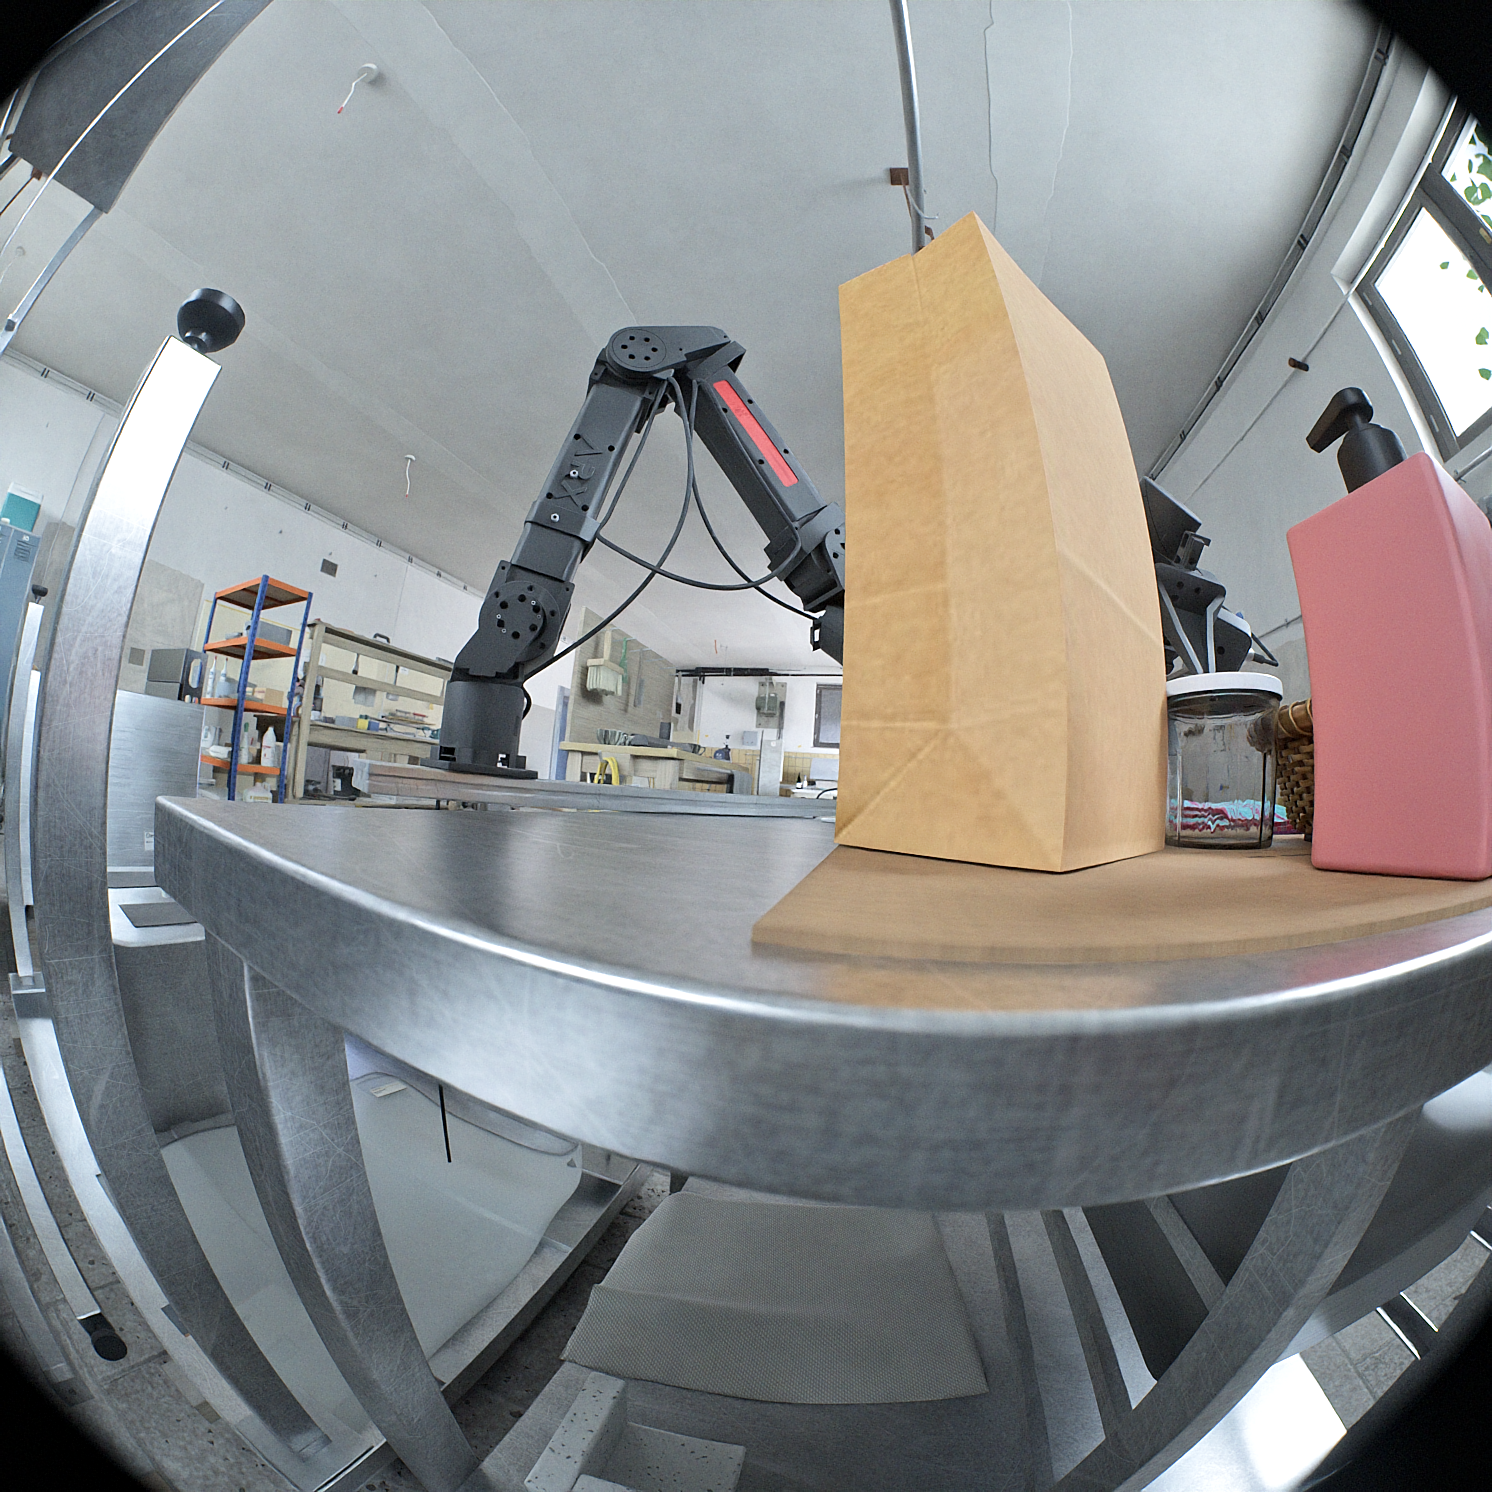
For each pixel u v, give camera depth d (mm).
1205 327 1729
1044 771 155
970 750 185
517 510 5125
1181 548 270
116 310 1253
